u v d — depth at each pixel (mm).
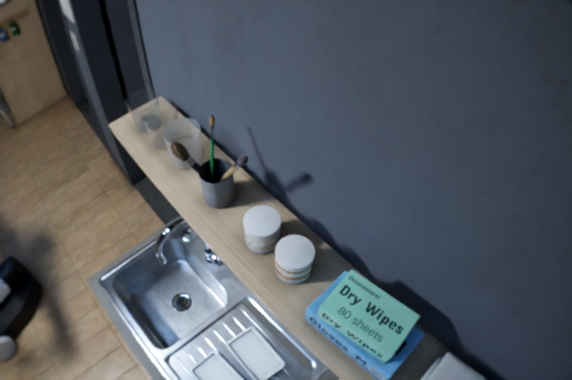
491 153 448
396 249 728
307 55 614
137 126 1094
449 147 500
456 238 582
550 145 371
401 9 429
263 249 834
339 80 593
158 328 1510
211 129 855
